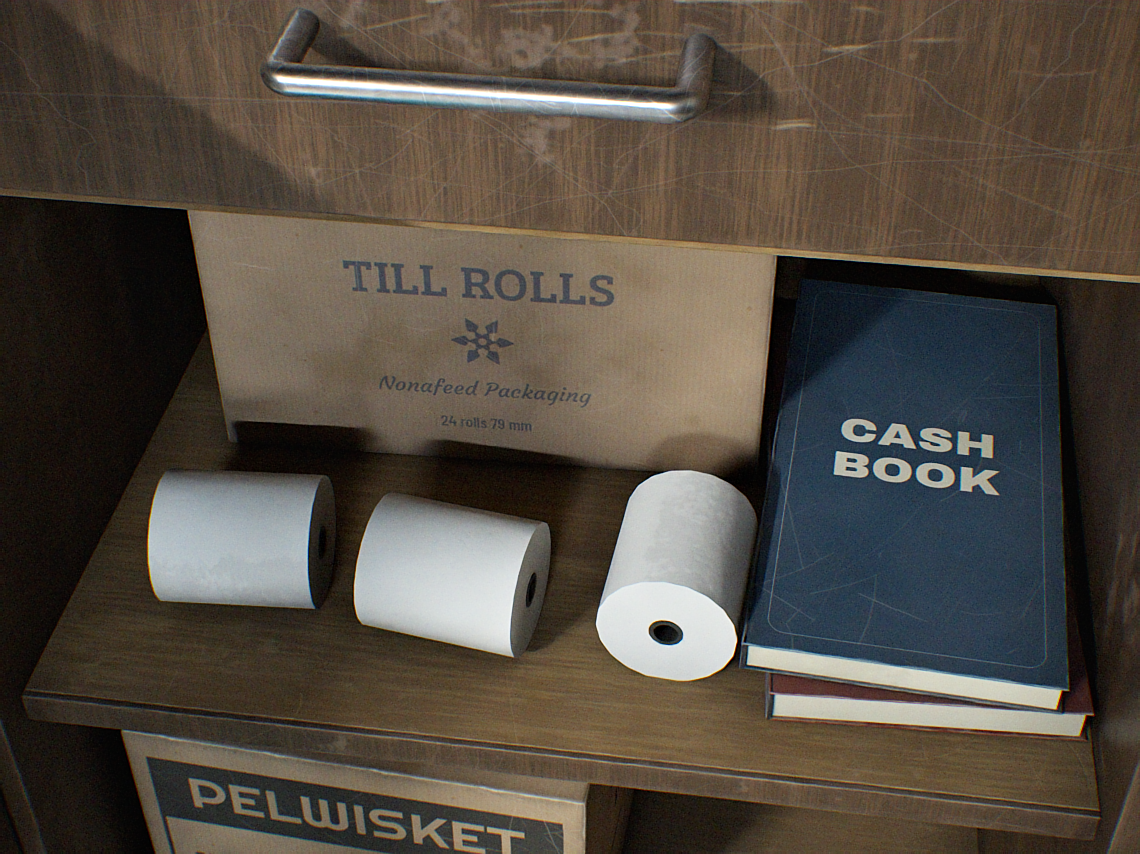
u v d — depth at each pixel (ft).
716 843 3.681
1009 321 3.203
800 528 2.779
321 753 2.969
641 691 2.679
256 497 2.711
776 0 1.581
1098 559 2.677
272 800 3.059
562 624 2.790
